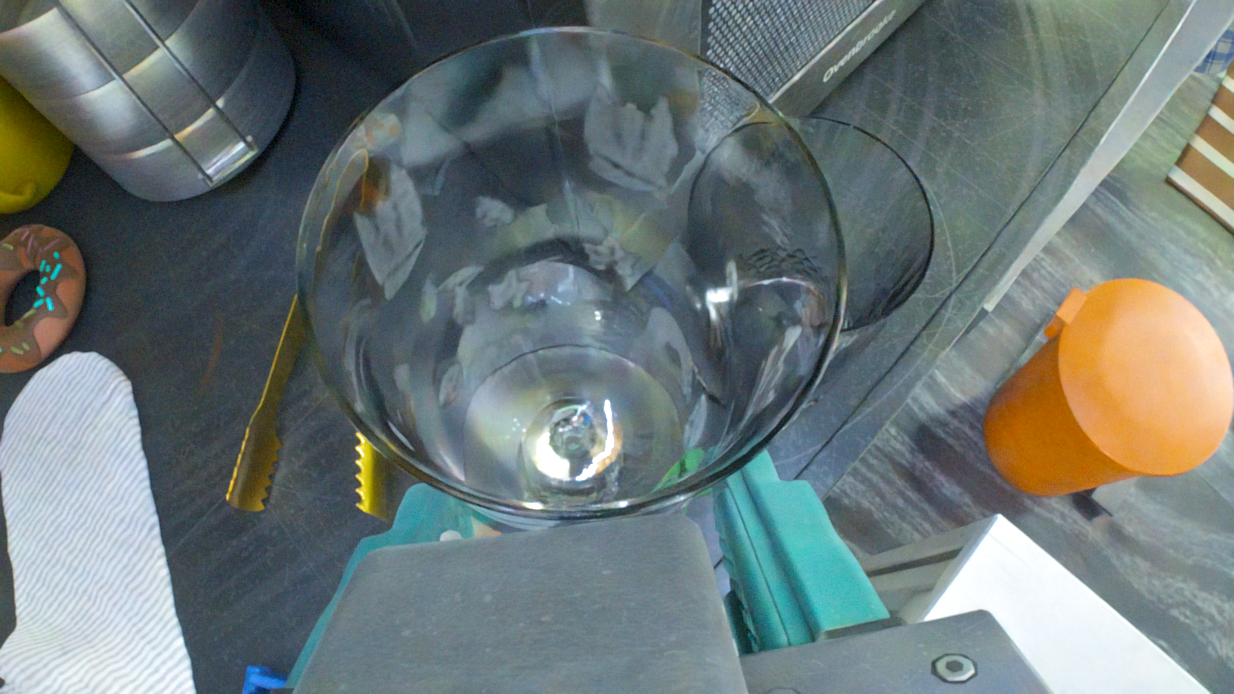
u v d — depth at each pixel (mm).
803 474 320
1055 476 949
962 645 71
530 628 52
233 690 305
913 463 1111
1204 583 989
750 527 121
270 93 388
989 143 372
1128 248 1204
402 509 145
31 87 295
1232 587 980
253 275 380
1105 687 278
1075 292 855
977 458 1104
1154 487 1054
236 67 355
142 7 289
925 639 73
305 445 344
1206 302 1153
